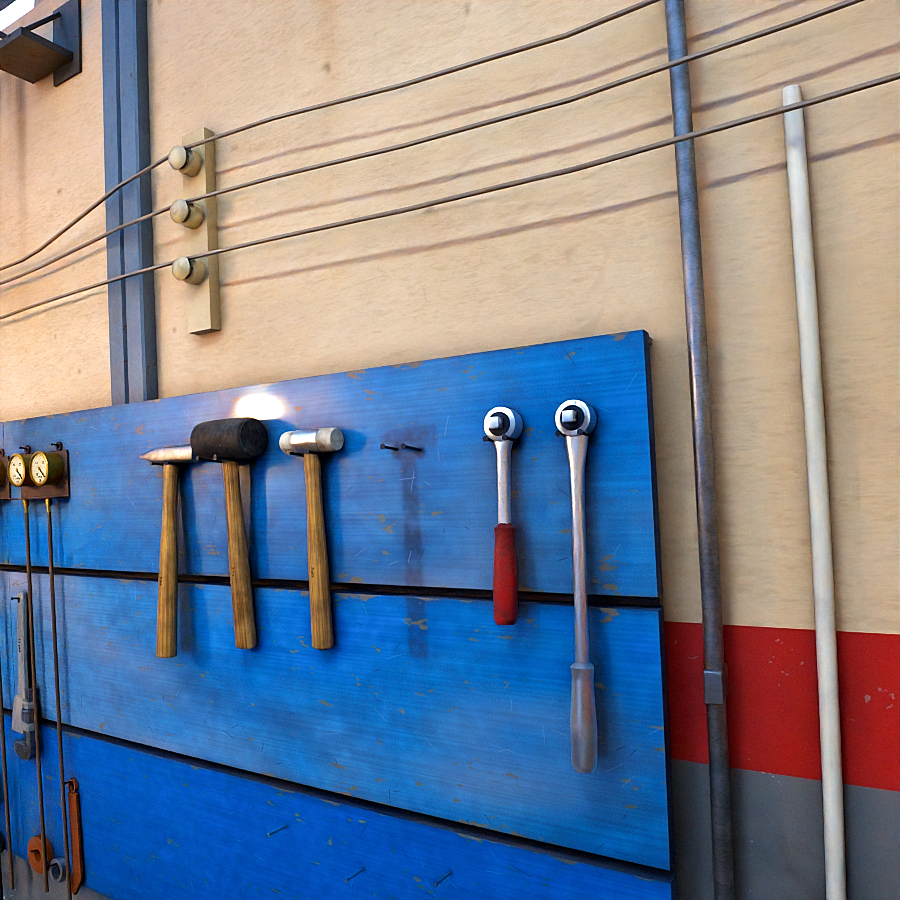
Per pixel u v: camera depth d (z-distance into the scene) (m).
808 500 0.722
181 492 1.124
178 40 1.206
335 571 0.966
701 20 0.770
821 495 0.698
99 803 1.246
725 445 0.763
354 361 1.016
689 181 0.747
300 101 1.065
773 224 0.736
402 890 0.915
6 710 1.432
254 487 1.042
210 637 1.093
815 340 0.700
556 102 0.804
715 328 0.767
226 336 1.148
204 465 1.096
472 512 0.857
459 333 0.928
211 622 1.091
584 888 0.788
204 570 1.098
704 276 0.772
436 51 0.943
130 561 1.191
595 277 0.835
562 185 0.854
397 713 0.916
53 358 1.399
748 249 0.749
